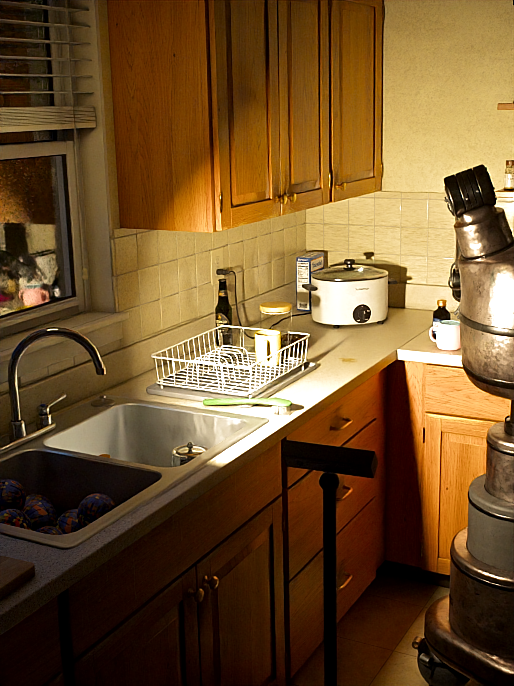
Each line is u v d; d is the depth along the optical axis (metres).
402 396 3.285
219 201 2.668
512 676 2.509
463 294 2.497
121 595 1.949
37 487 2.350
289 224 3.814
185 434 2.609
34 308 2.671
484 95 3.499
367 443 3.131
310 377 2.894
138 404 2.669
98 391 2.783
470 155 3.573
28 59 2.516
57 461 2.315
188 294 3.193
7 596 1.640
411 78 3.611
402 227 3.756
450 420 3.200
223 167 2.663
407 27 3.574
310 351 3.194
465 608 2.621
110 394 2.771
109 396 2.741
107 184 2.763
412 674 2.945
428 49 3.556
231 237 3.412
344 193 3.432
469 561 2.600
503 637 2.549
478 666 2.585
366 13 3.457
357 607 3.340
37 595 1.661
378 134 3.668
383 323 3.567
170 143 2.681
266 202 2.909
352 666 2.994
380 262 3.832
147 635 2.061
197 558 2.210
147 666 2.065
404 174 3.710
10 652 1.662
